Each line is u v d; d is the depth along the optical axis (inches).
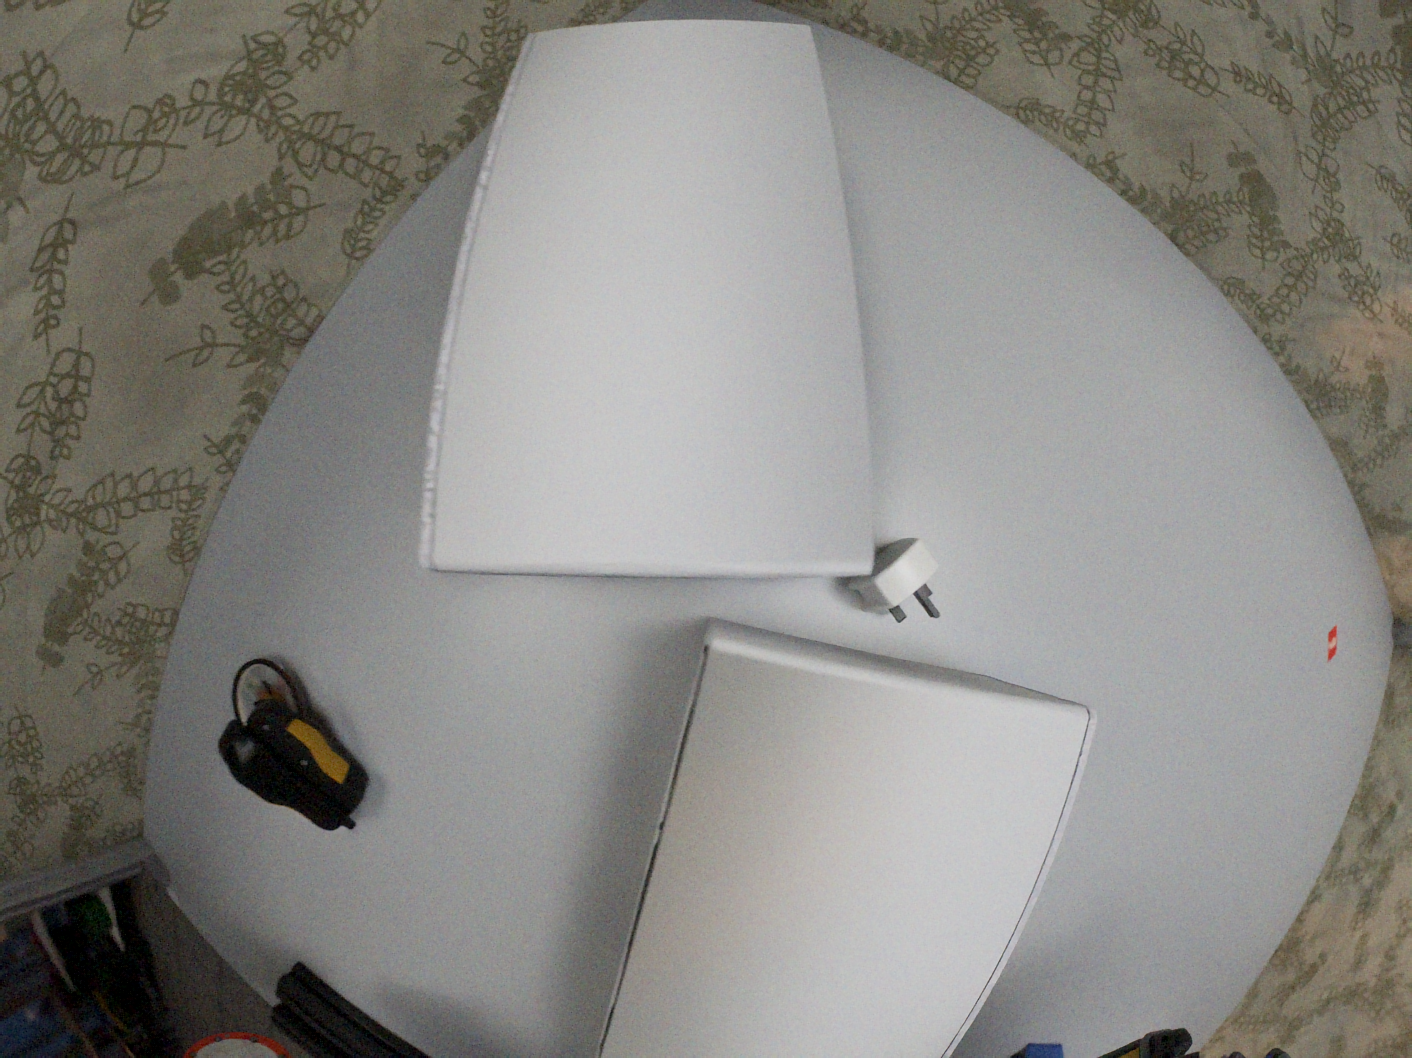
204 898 10.66
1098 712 11.89
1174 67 7.38
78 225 3.59
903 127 14.14
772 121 8.87
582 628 12.19
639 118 8.86
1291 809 10.97
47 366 4.44
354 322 13.19
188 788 11.30
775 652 7.75
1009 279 13.41
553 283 8.36
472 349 8.22
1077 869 11.28
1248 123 6.55
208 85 4.82
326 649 12.05
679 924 7.10
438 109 11.89
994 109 14.44
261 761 9.07
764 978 6.95
